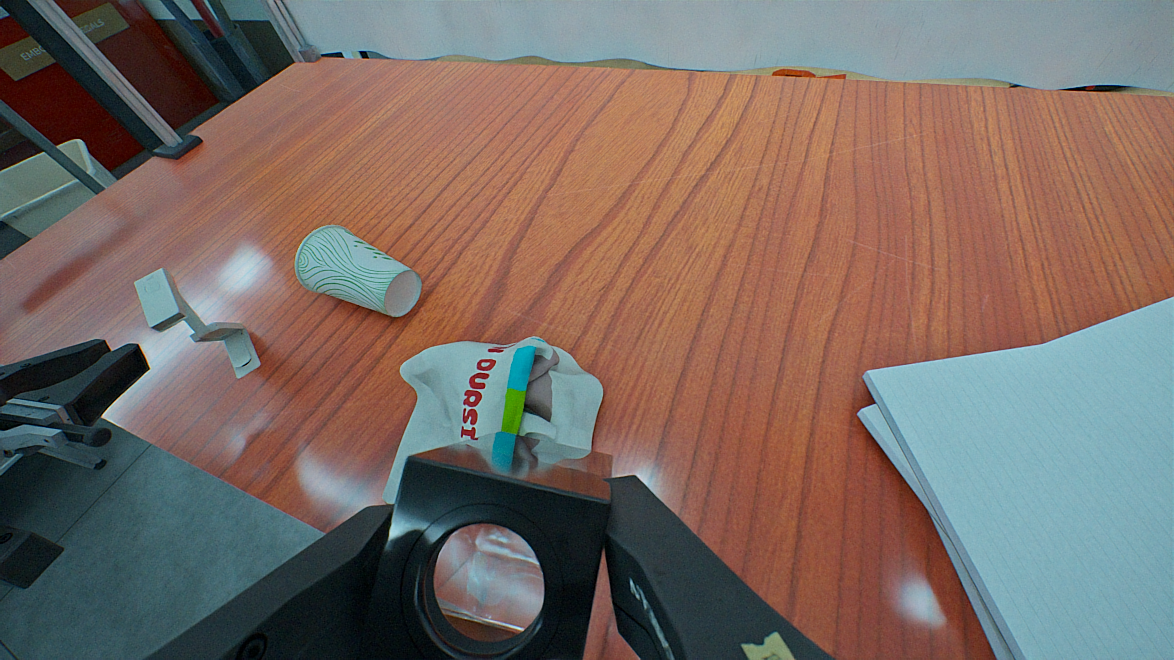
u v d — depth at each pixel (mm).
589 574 87
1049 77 561
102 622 1049
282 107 848
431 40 870
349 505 360
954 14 558
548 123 680
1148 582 242
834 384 368
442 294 490
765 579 293
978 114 558
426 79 837
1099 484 273
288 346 474
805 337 398
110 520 1205
